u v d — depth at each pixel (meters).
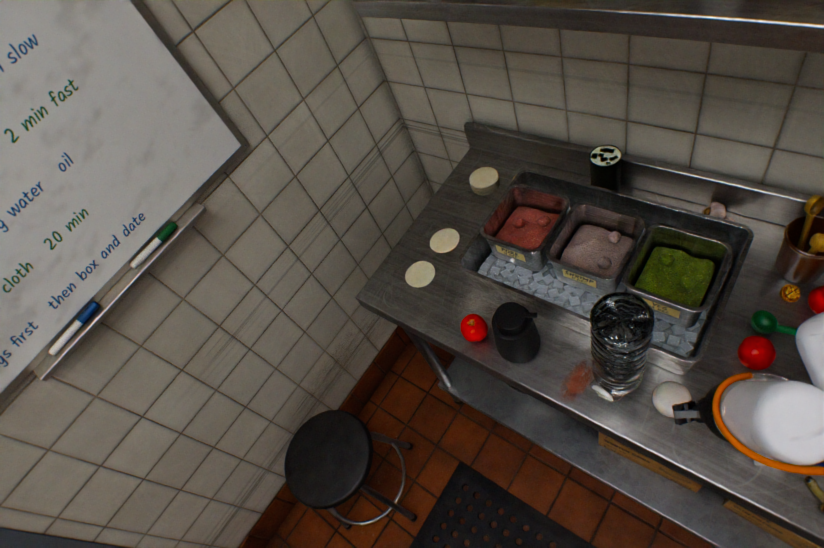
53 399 1.052
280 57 1.211
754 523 1.254
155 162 1.041
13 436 1.009
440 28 1.207
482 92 1.303
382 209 1.730
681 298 0.921
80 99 0.891
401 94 1.525
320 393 1.810
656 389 0.880
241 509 1.679
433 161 1.732
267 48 1.175
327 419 1.565
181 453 1.388
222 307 1.332
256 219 1.323
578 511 1.595
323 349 1.736
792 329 0.880
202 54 1.059
